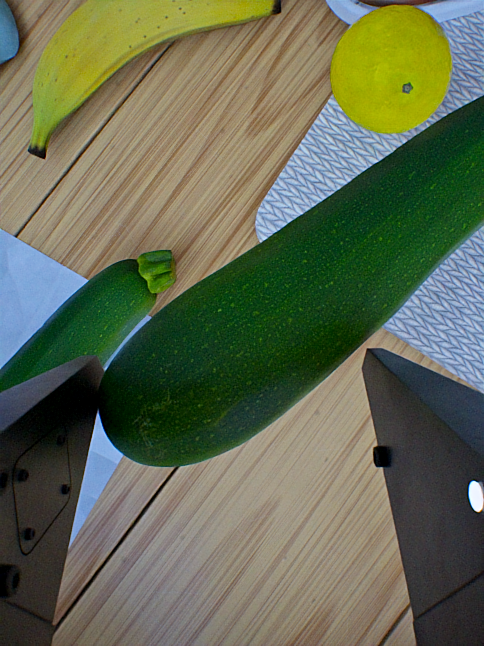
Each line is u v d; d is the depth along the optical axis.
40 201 0.285
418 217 0.139
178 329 0.136
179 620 0.273
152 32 0.263
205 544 0.276
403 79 0.221
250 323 0.132
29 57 0.288
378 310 0.142
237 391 0.132
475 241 0.284
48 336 0.242
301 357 0.135
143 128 0.287
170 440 0.134
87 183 0.285
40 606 0.106
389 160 0.149
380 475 0.280
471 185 0.140
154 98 0.288
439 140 0.144
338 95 0.251
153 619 0.273
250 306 0.134
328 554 0.277
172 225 0.285
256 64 0.291
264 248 0.147
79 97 0.265
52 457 0.117
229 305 0.136
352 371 0.283
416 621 0.109
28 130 0.285
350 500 0.279
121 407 0.135
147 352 0.136
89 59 0.257
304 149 0.284
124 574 0.274
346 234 0.138
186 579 0.275
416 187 0.140
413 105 0.230
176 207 0.285
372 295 0.138
